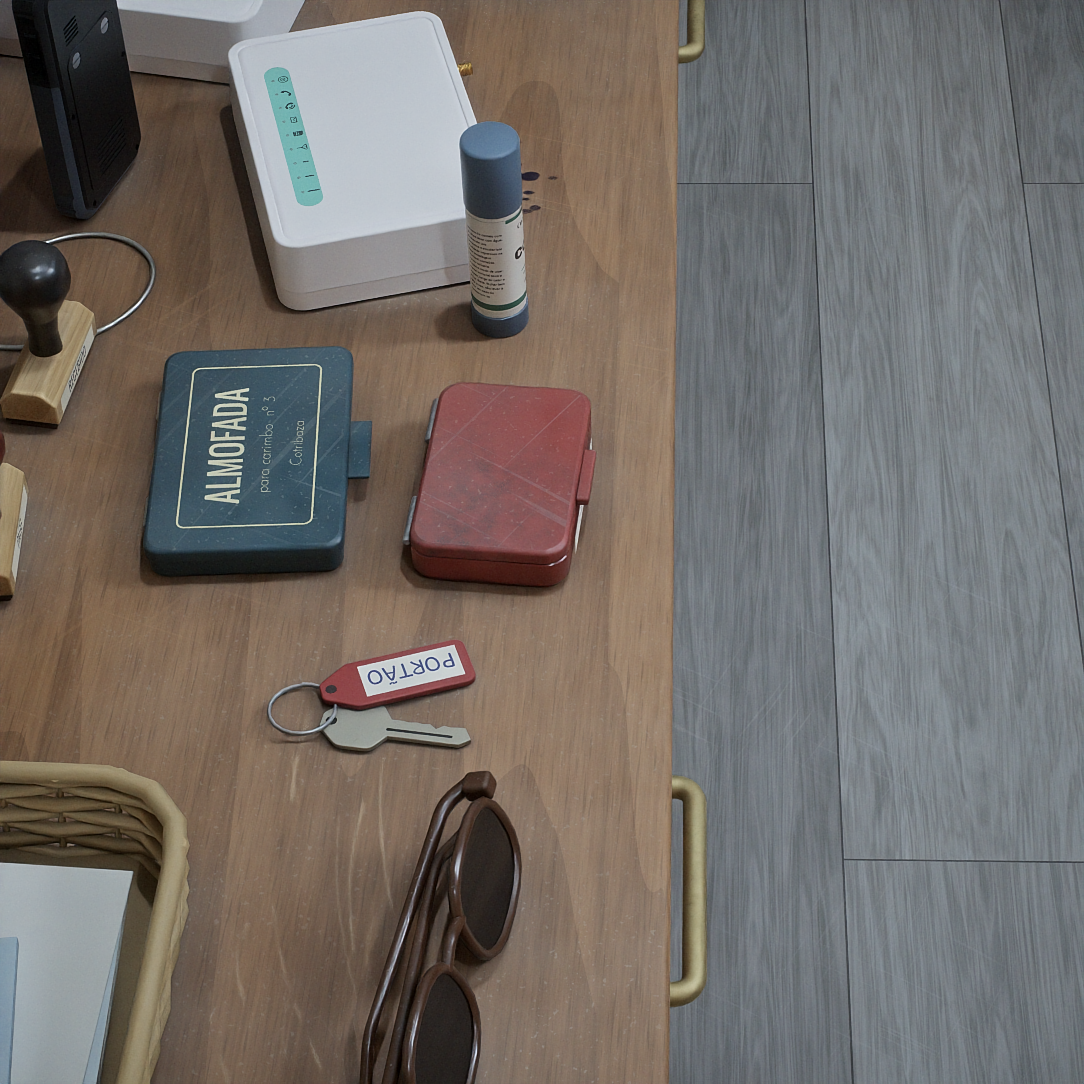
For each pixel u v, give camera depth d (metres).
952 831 1.932
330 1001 0.909
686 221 2.399
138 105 1.247
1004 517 2.140
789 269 2.350
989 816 1.940
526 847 0.950
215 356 1.103
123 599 1.037
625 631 1.017
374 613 1.028
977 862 1.913
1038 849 1.919
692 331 2.300
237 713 0.996
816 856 1.921
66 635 1.025
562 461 1.049
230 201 1.198
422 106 1.180
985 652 2.045
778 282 2.339
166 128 1.235
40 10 1.100
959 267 2.345
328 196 1.140
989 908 1.885
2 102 1.252
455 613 1.026
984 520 2.139
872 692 2.022
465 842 0.901
